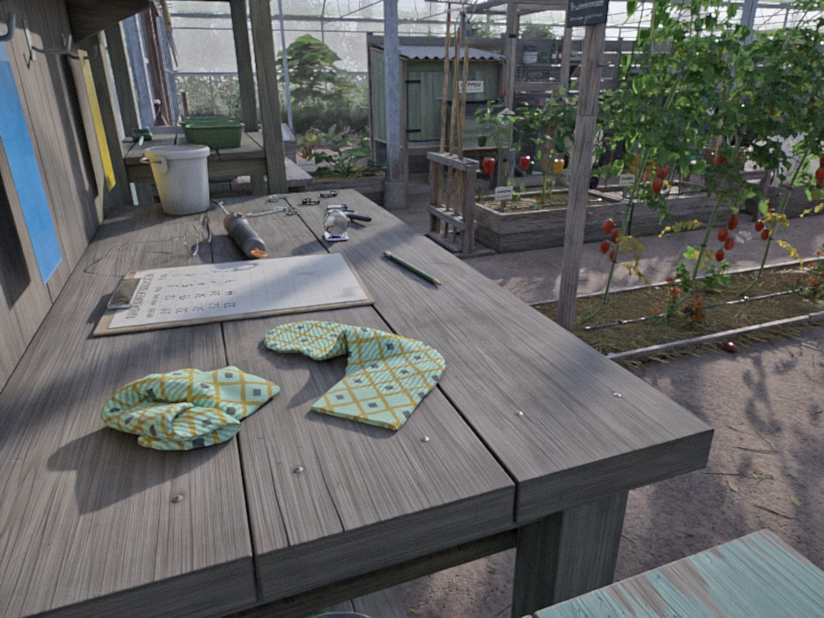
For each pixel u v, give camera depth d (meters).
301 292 0.729
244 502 0.378
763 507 1.603
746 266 3.624
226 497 0.381
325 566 0.356
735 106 2.410
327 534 0.350
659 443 0.435
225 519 0.362
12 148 0.557
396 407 0.474
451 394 0.503
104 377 0.536
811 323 2.730
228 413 0.459
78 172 0.980
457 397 0.498
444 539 0.385
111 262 0.873
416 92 5.479
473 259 3.804
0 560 0.332
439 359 0.554
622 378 0.528
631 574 1.389
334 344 0.584
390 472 0.404
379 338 0.561
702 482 1.703
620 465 0.426
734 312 2.752
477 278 0.793
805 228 4.514
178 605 0.329
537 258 3.815
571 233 2.403
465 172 3.616
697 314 2.558
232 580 0.336
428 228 4.590
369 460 0.417
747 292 3.019
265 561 0.338
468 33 3.485
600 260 3.763
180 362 0.563
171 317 0.656
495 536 0.571
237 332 0.629
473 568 1.409
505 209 4.091
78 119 1.048
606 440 0.438
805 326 2.722
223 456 0.423
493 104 5.738
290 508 0.371
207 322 0.650
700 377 2.295
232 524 0.358
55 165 0.829
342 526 0.356
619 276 3.460
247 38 1.755
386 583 0.534
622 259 3.781
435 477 0.399
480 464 0.412
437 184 4.189
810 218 4.831
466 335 0.618
